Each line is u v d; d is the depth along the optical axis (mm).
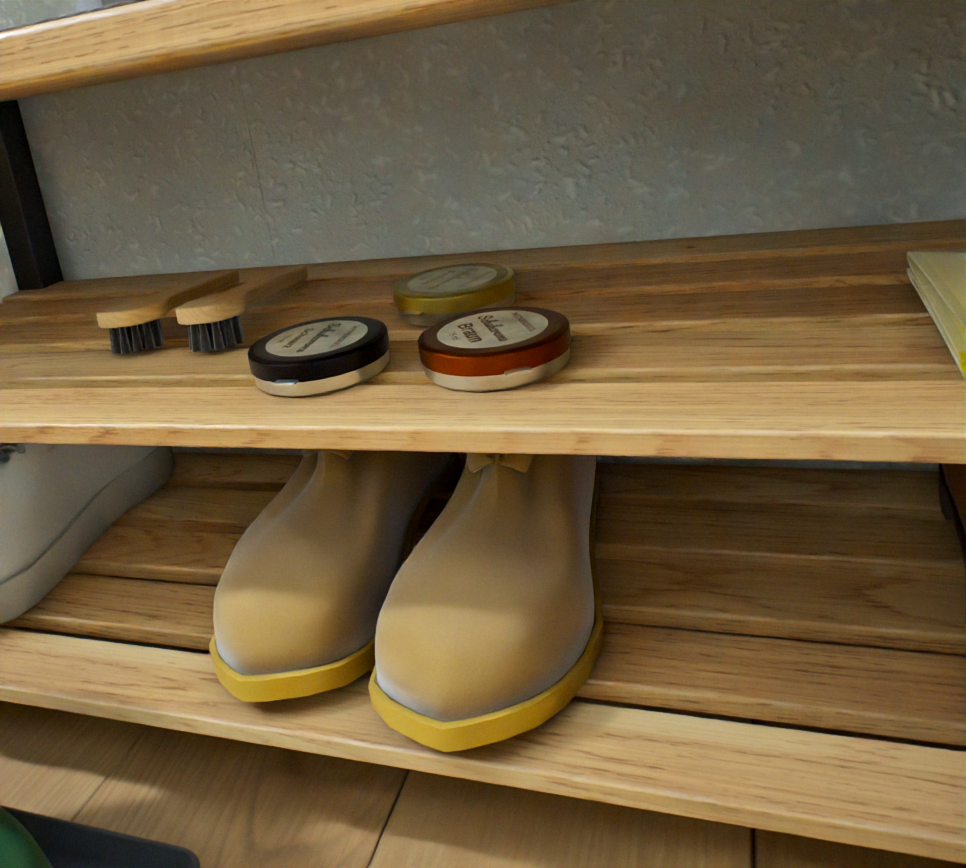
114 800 555
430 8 322
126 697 520
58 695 533
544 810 498
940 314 389
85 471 708
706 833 469
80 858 507
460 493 550
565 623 460
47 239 828
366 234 727
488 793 515
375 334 462
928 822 365
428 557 502
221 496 748
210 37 355
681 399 374
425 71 670
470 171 680
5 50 393
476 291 512
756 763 406
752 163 608
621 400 382
